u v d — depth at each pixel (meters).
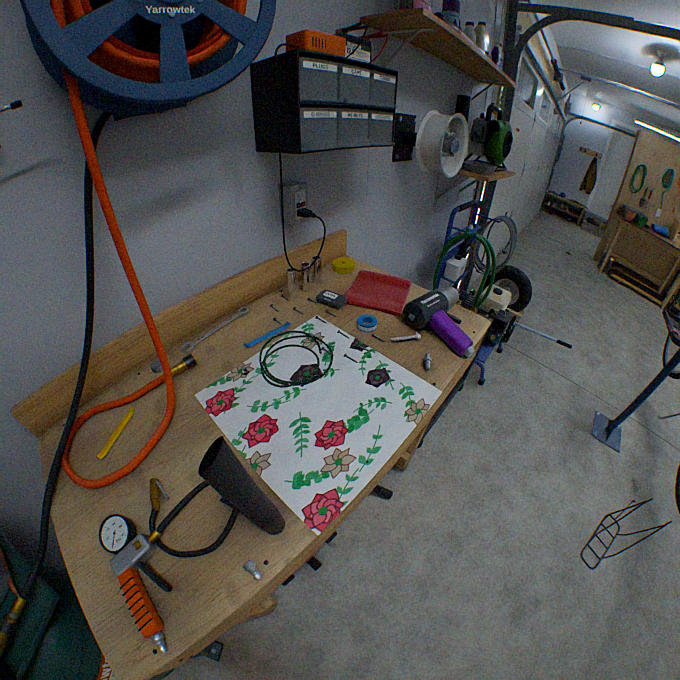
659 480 1.037
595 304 2.448
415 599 0.841
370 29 0.535
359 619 0.788
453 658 0.642
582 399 1.551
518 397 1.586
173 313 0.557
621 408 1.469
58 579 0.298
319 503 0.368
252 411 0.480
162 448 0.412
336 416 0.480
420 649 0.686
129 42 0.220
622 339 2.029
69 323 0.405
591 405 1.510
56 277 0.353
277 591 0.858
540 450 1.311
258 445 0.432
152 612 0.215
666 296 2.451
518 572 0.872
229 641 0.679
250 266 0.707
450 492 1.182
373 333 0.630
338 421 0.472
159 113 0.358
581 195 4.608
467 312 0.712
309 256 0.804
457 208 1.270
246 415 0.473
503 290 1.607
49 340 0.379
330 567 0.945
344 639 0.727
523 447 1.334
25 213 0.263
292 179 0.665
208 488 0.372
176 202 0.479
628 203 2.633
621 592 0.670
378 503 1.155
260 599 0.323
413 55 0.694
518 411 1.510
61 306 0.380
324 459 0.420
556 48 1.866
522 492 1.150
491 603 0.792
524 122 1.763
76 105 0.187
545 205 5.302
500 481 1.204
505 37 1.010
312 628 0.756
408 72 0.727
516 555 0.930
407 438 0.485
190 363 0.535
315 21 0.433
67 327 0.404
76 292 0.396
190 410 0.474
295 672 0.617
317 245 0.807
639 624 0.528
